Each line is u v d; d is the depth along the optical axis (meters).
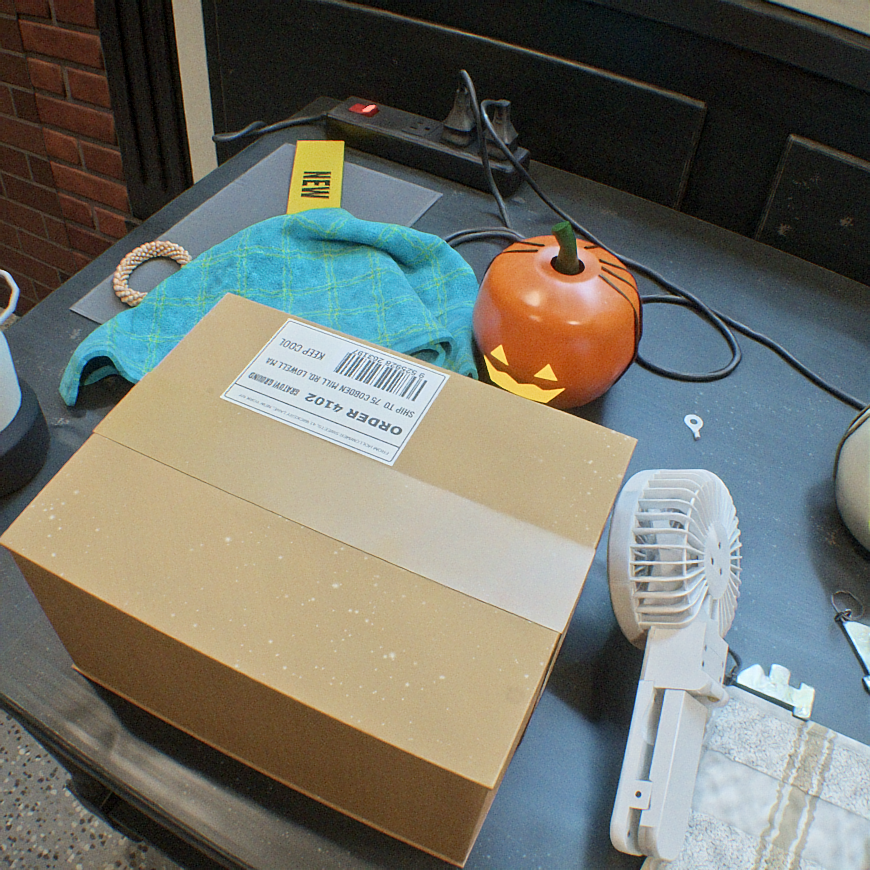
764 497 0.588
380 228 0.669
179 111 1.190
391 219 0.773
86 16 1.148
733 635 0.513
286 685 0.339
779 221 0.796
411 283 0.685
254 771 0.440
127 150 1.288
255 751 0.420
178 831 0.419
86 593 0.362
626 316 0.569
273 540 0.385
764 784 0.445
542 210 0.803
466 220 0.784
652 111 0.787
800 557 0.555
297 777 0.421
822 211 0.766
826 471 0.608
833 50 0.655
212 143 1.117
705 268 0.762
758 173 0.787
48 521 0.383
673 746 0.407
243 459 0.415
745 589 0.536
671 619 0.443
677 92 0.773
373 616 0.363
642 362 0.667
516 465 0.424
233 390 0.445
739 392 0.656
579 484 0.418
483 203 0.804
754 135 0.763
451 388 0.456
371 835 0.422
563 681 0.488
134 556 0.374
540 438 0.436
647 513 0.449
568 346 0.560
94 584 0.363
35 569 0.378
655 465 0.601
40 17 1.194
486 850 0.420
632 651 0.503
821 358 0.691
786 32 0.666
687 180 0.824
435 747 0.326
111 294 0.684
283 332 0.476
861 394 0.666
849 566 0.552
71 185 1.438
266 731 0.386
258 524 0.391
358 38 0.888
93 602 0.371
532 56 0.809
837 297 0.751
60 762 0.869
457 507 0.404
